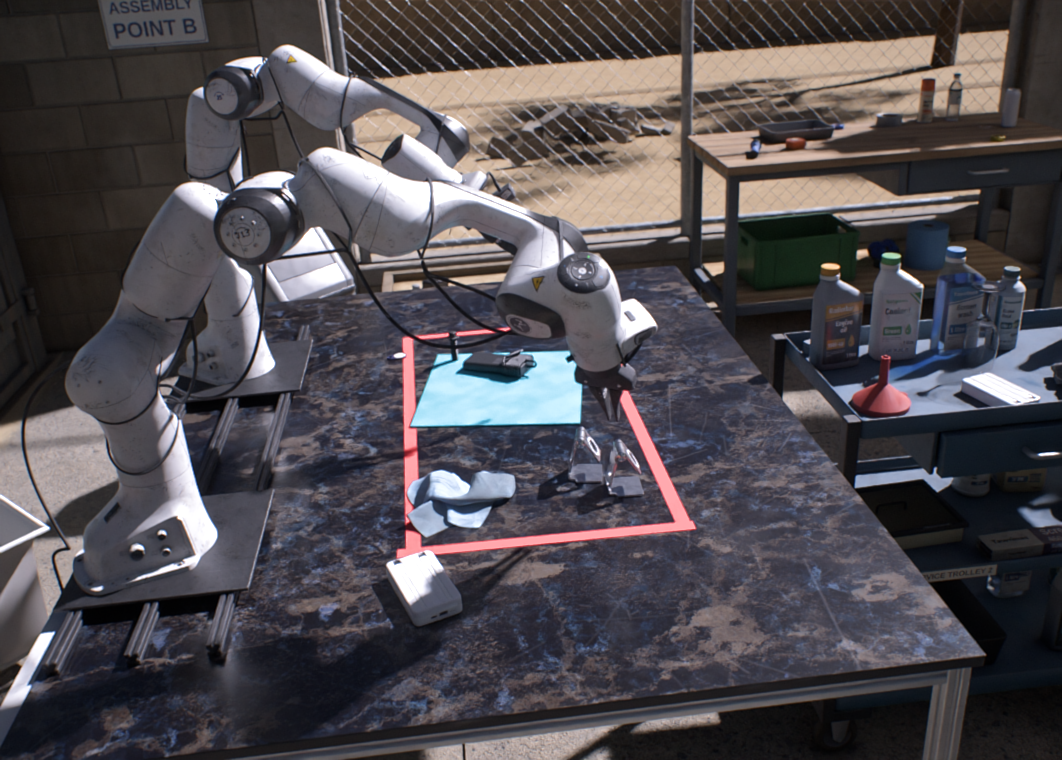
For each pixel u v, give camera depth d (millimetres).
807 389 4051
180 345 1442
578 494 1716
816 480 1711
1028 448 1922
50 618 1486
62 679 1354
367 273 4948
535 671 1312
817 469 1745
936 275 4576
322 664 1350
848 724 2257
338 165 1305
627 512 1654
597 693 1267
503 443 1904
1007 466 1945
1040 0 4747
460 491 1726
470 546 1589
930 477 2433
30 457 3910
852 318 2149
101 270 4817
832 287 2117
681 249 5064
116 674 1357
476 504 1685
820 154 4203
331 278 3608
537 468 1807
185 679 1339
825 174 4181
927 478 2429
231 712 1276
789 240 4433
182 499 1531
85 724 1271
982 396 2002
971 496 2340
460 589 1486
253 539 1598
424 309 2619
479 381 2166
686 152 4935
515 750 2357
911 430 1902
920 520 2202
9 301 4508
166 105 4531
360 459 1879
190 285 1374
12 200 4634
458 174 1854
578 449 1864
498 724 1249
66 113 4501
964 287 2152
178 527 1523
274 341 2471
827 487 1688
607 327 1337
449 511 1663
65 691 1331
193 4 4362
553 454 1852
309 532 1656
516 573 1515
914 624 1353
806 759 2279
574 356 1410
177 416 1511
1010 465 1944
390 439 1947
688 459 1805
